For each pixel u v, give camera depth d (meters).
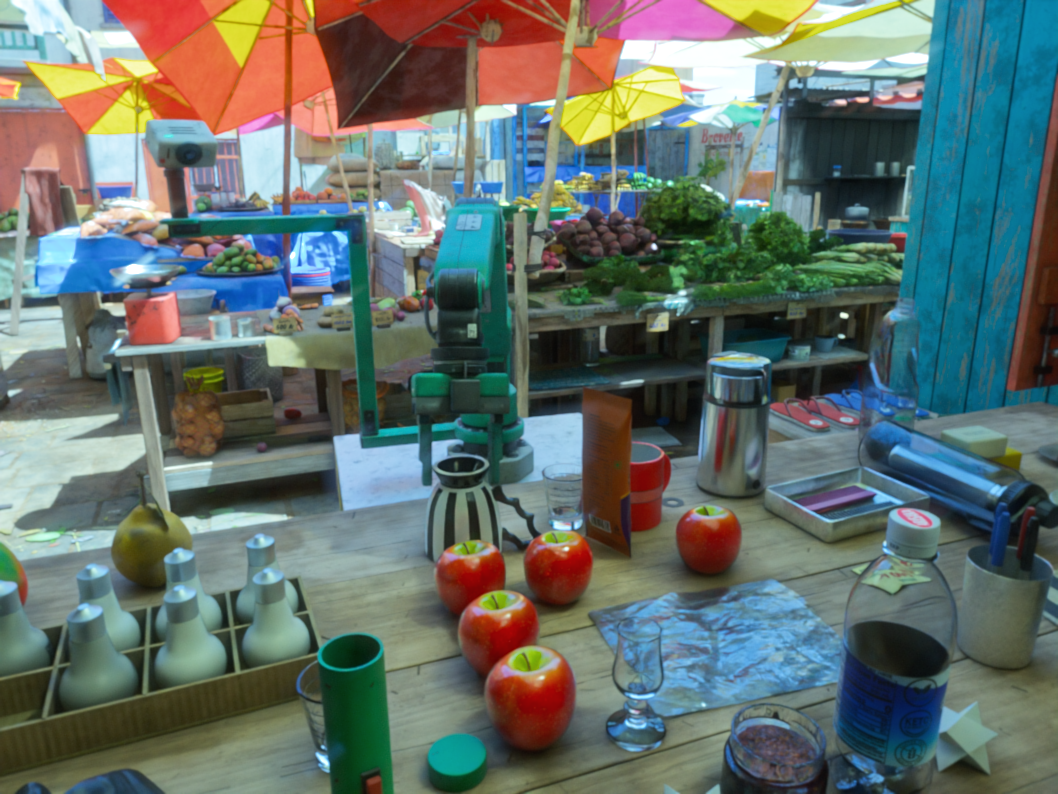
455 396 0.888
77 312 5.466
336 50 4.527
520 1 4.193
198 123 1.254
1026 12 2.094
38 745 0.606
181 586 0.661
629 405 0.876
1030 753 0.616
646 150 13.790
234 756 0.622
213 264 4.898
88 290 4.859
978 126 2.266
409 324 3.210
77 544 2.911
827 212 8.598
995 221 2.249
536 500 1.093
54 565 0.923
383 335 3.127
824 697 0.685
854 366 4.490
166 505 3.022
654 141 14.780
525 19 4.391
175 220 1.281
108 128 10.925
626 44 8.216
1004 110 2.185
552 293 3.828
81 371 5.217
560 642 0.768
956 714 0.606
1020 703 0.673
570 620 0.805
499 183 9.247
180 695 0.642
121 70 9.568
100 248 4.929
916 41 4.691
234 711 0.665
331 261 8.441
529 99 5.387
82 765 0.612
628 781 0.593
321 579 0.889
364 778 0.469
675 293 3.673
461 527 0.901
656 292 3.632
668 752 0.622
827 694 0.689
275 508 3.205
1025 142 2.138
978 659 0.727
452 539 0.904
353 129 9.636
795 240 4.525
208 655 0.665
